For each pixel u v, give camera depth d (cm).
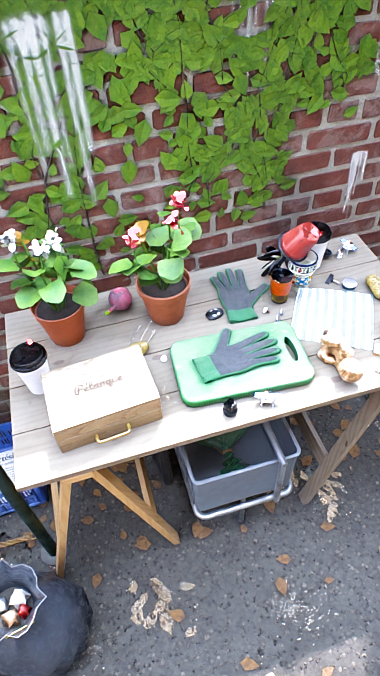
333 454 166.1
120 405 117.9
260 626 160.5
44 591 139.3
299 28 124.3
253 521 183.1
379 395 143.6
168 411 127.4
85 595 158.0
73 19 109.5
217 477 147.5
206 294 155.6
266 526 182.0
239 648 156.6
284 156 150.9
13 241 120.1
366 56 134.6
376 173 166.3
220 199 156.4
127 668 154.4
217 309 149.1
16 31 107.8
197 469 173.6
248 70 129.1
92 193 142.0
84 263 126.8
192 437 122.1
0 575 135.1
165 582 171.2
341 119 147.9
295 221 172.1
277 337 138.4
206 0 114.0
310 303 150.3
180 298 137.8
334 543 176.7
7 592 136.8
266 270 155.6
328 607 163.0
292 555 174.8
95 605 167.4
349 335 141.0
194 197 153.5
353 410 212.4
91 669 154.6
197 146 140.7
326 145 152.9
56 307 135.8
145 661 155.5
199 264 173.5
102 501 191.6
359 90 142.4
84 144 131.4
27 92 118.1
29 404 131.4
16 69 113.7
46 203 140.5
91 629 162.5
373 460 196.7
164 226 133.1
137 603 167.1
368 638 155.9
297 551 175.6
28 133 125.3
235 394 126.9
